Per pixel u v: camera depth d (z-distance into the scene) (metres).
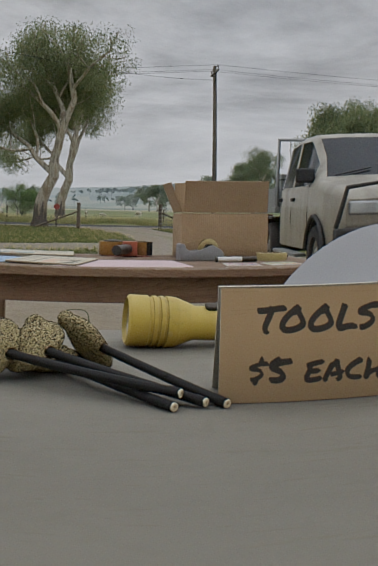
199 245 2.411
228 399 0.394
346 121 40.493
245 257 2.310
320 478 0.265
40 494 0.257
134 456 0.308
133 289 2.082
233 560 0.195
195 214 2.514
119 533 0.220
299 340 0.413
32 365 0.465
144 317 0.587
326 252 1.027
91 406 0.401
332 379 0.402
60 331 0.486
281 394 0.402
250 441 0.326
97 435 0.342
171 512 0.239
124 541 0.213
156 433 0.346
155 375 0.442
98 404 0.406
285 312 0.420
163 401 0.393
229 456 0.304
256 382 0.406
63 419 0.371
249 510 0.237
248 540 0.210
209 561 0.195
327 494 0.246
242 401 0.403
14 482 0.269
